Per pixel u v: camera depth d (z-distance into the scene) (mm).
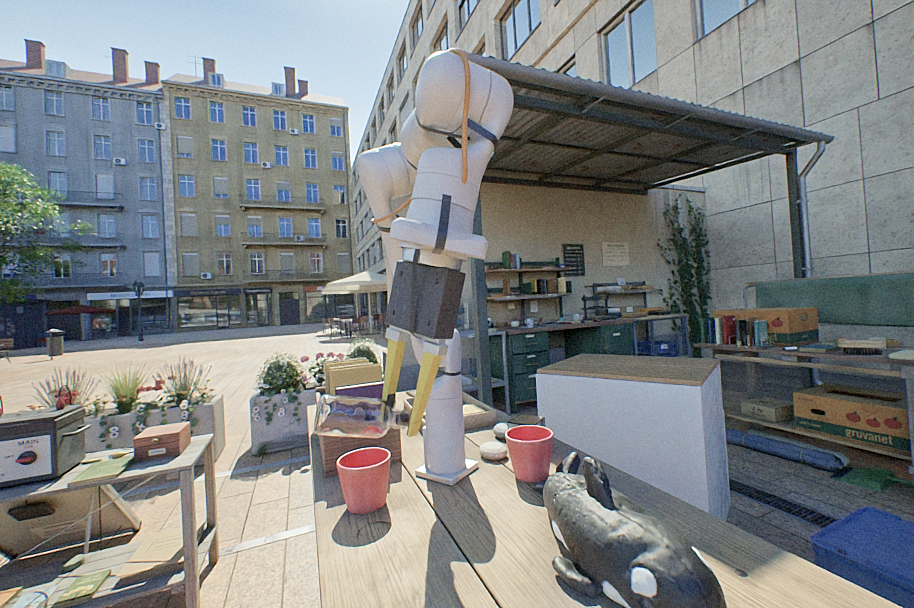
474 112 387
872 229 4411
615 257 5392
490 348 4290
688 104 2910
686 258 5991
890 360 1969
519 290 4757
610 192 5400
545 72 2387
